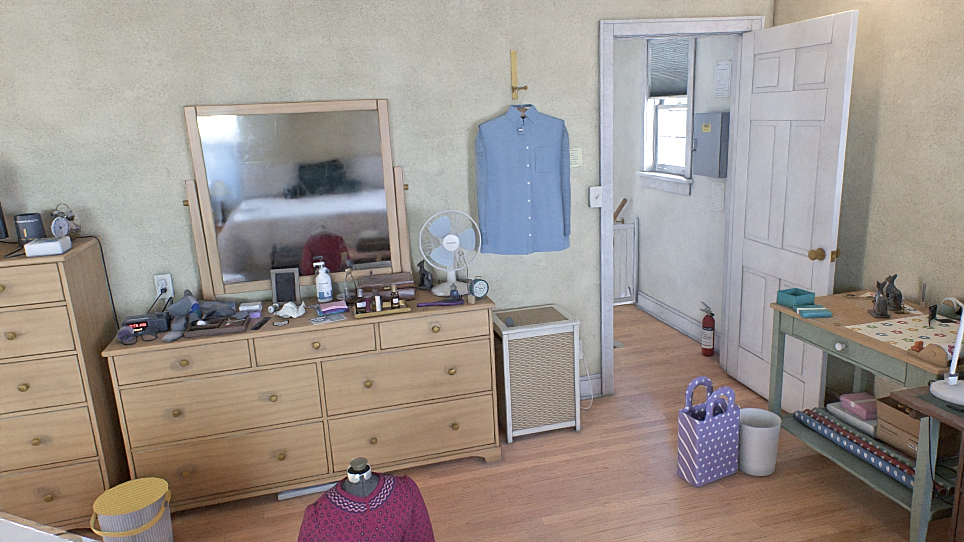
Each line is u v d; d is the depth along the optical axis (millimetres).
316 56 3121
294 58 3099
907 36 2906
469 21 3266
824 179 3153
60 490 2789
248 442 2929
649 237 5311
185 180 3024
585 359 3870
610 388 3936
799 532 2650
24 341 2626
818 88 3146
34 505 2776
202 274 3125
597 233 3707
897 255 3068
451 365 3098
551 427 3491
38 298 2604
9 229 2961
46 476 2762
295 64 3106
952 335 2570
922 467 2392
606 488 2999
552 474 3132
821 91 3119
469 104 3358
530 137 3333
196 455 2882
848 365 3426
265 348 2854
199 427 2858
